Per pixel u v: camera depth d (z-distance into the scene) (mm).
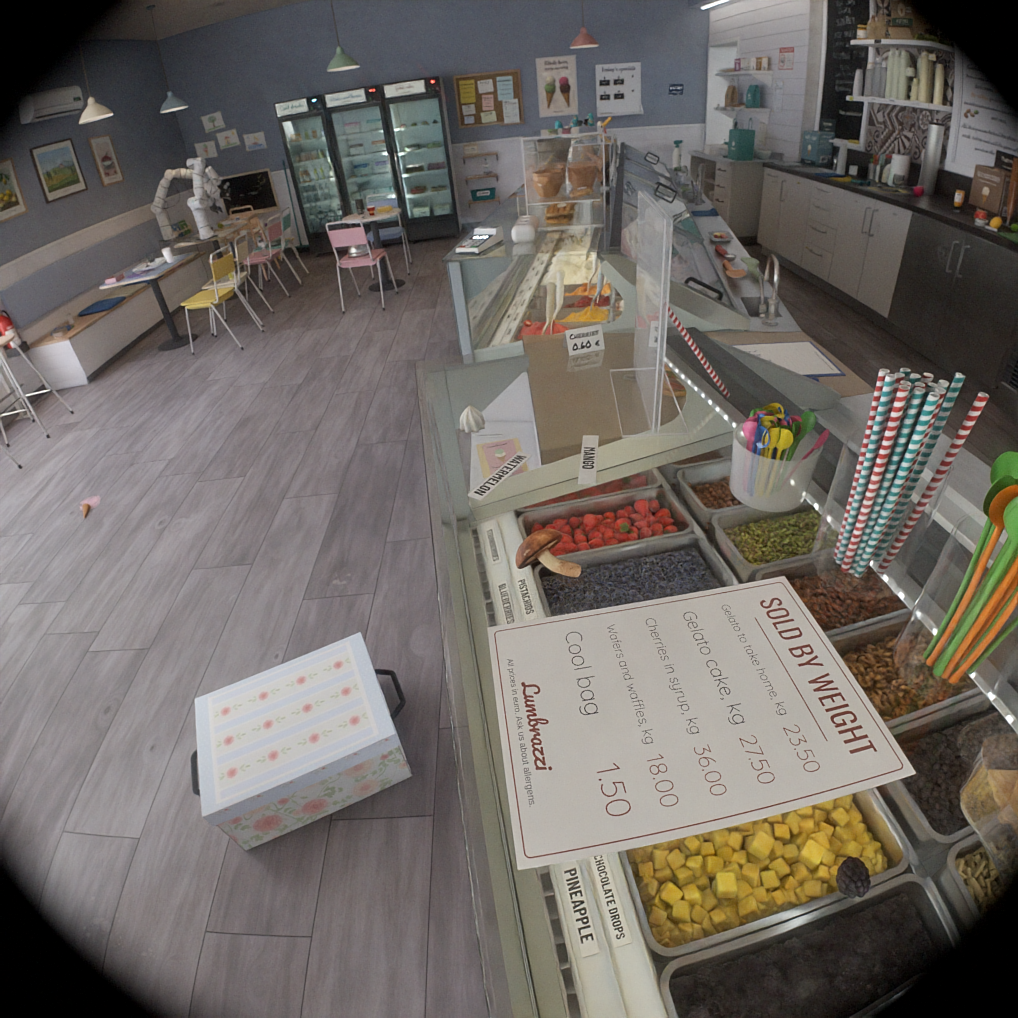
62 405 4257
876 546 489
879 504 459
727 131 7274
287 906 1312
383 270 5748
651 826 359
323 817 1505
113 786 1599
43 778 1617
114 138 5533
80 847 1431
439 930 1254
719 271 2105
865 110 4125
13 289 4134
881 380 423
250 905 1315
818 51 4523
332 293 5880
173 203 6788
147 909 1296
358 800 1537
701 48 6675
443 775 1585
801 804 357
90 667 2004
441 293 5443
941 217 2984
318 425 3425
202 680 1927
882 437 447
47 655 2065
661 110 7149
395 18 6359
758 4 5158
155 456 3332
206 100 6744
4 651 2093
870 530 478
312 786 1410
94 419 3926
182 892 1339
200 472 3112
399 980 1167
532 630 505
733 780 378
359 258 5049
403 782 1576
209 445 3366
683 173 4122
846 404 1262
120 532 2713
